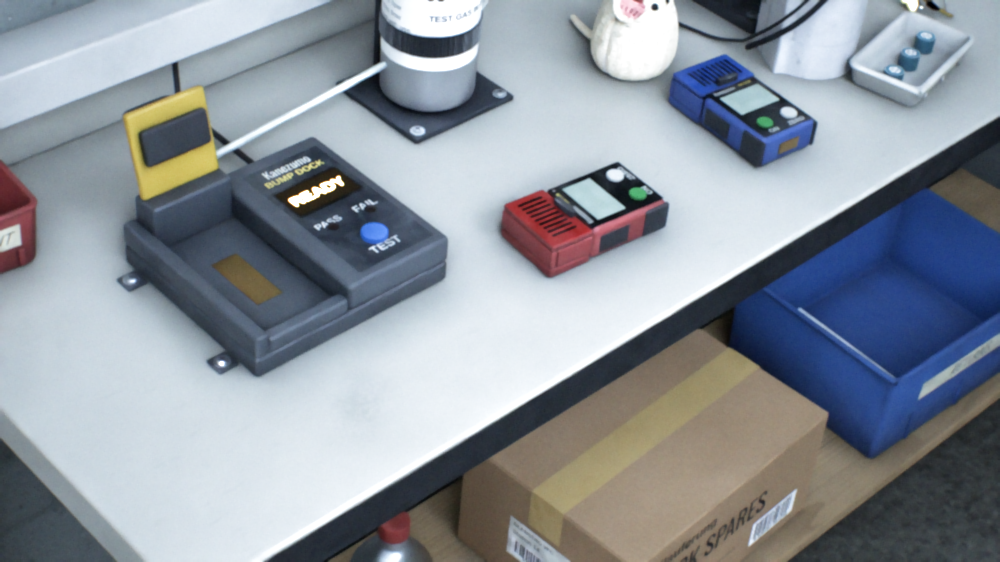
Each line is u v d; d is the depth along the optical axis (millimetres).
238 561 1165
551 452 2004
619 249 1459
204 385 1292
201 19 1489
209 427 1259
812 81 1687
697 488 1979
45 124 1480
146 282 1373
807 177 1562
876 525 2459
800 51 1672
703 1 1774
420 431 1274
